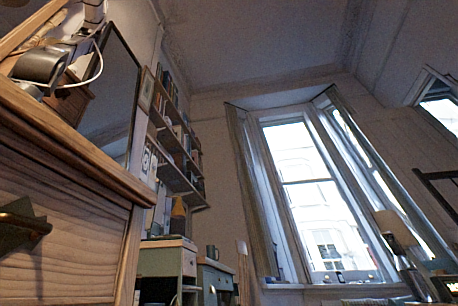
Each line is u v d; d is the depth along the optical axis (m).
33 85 0.343
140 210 0.378
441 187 1.946
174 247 1.018
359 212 2.587
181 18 2.979
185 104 3.755
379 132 2.446
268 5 2.865
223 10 2.910
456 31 1.856
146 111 1.461
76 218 0.253
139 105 1.395
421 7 2.113
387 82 2.838
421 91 2.395
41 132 0.220
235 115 3.605
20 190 0.201
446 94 3.022
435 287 0.856
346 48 3.345
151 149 1.576
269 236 2.388
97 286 0.257
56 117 0.235
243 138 3.612
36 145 0.227
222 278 1.506
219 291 1.613
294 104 3.962
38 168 0.223
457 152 2.104
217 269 1.421
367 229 2.490
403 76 2.550
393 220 1.092
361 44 3.153
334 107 3.622
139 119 1.375
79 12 1.044
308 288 2.191
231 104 3.820
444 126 2.639
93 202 0.282
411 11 2.231
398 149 2.268
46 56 0.368
